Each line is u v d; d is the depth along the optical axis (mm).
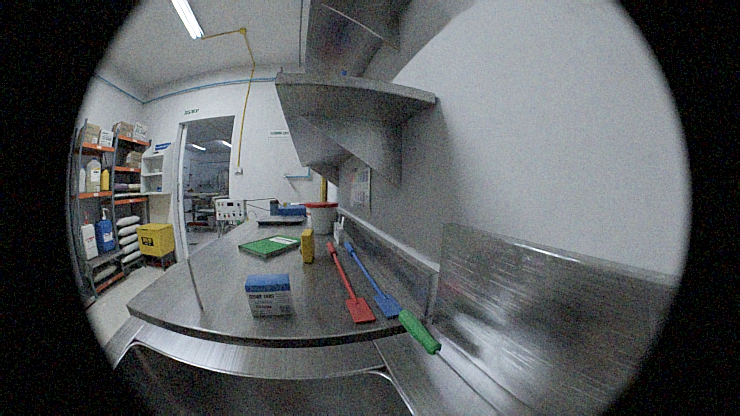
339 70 691
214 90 1886
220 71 1865
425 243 339
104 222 568
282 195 2388
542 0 72
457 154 258
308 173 2441
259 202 2291
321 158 920
